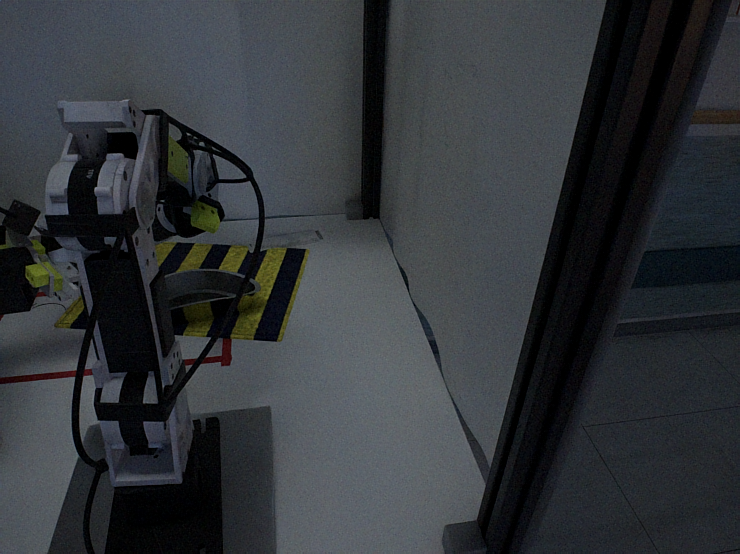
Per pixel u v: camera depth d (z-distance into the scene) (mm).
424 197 863
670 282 1903
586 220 332
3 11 942
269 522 607
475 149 632
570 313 375
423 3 797
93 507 616
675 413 1716
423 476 680
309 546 600
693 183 1683
